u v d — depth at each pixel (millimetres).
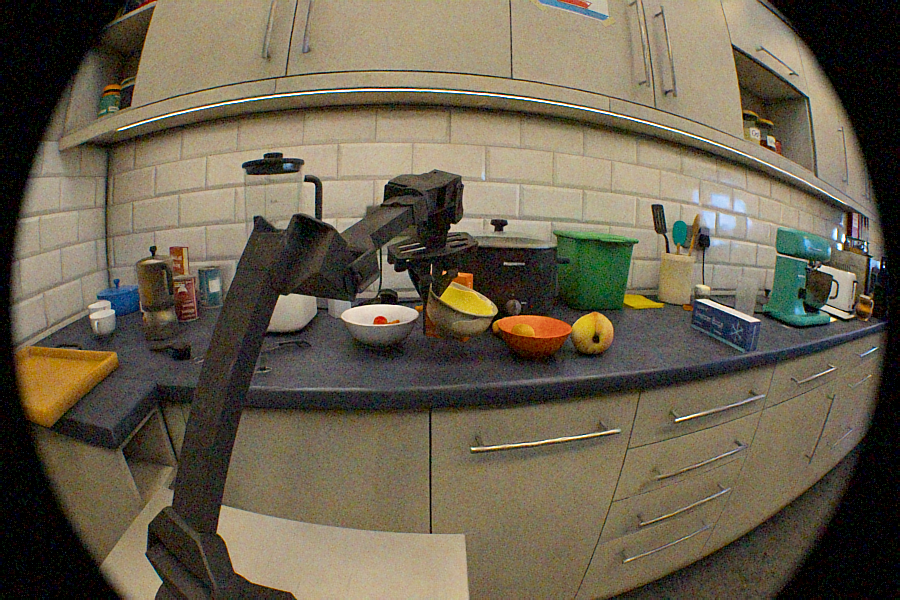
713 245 1337
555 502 742
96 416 394
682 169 1248
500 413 670
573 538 784
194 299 899
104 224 964
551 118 1143
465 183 1156
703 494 845
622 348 792
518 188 1183
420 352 763
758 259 1398
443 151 1124
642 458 756
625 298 1231
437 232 619
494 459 691
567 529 772
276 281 284
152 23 604
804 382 782
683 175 1255
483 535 736
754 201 1331
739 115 904
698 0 795
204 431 243
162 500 433
